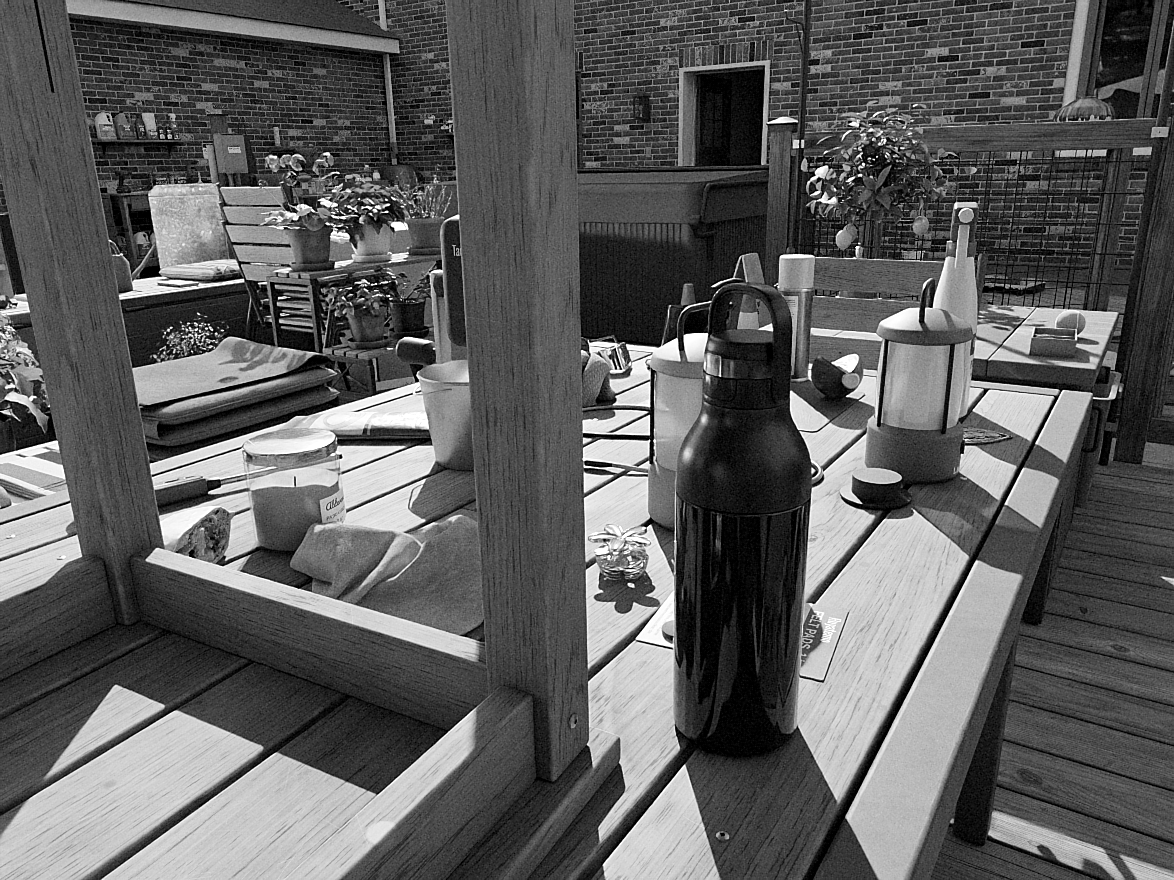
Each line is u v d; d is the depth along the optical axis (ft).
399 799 1.199
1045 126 9.807
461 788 1.278
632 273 17.209
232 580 1.856
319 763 1.540
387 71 40.364
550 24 1.161
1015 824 4.756
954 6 27.484
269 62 35.710
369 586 2.181
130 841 1.370
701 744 1.629
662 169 19.855
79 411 1.862
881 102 29.378
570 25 1.204
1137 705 5.752
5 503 6.524
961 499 2.809
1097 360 6.207
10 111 1.692
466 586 2.197
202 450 3.480
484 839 1.357
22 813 1.435
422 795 1.206
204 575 1.882
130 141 30.774
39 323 1.844
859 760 1.606
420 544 2.334
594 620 2.119
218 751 1.578
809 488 1.511
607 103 34.944
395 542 2.297
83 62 29.767
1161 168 9.369
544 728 1.443
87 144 1.788
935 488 2.907
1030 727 5.558
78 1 28.315
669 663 1.930
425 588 2.255
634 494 2.918
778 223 11.774
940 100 28.406
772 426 1.461
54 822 1.413
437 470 3.205
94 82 30.175
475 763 1.303
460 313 2.602
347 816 1.412
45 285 1.795
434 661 1.578
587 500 2.876
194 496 2.964
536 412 1.275
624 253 17.187
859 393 4.077
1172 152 9.239
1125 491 9.386
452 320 2.627
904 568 2.348
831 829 1.468
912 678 1.914
